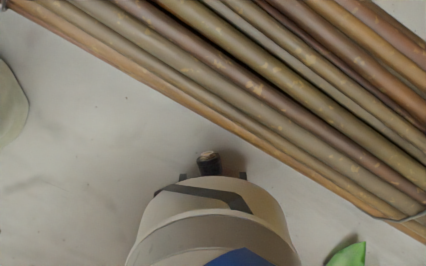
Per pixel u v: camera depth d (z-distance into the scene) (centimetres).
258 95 18.0
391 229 31.4
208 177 22.2
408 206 21.3
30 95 24.0
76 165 25.2
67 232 25.8
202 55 17.0
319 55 17.6
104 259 26.6
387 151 19.3
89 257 26.4
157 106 25.8
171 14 18.7
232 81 17.8
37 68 23.8
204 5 17.3
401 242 31.9
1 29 23.0
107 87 24.9
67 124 24.7
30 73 23.8
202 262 14.5
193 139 26.7
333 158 19.7
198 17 16.2
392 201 21.1
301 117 18.5
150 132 25.9
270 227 17.4
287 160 21.2
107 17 16.2
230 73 17.4
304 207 29.4
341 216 30.2
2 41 23.2
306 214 29.5
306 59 17.5
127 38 16.9
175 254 15.3
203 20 16.3
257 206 20.3
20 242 25.2
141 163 26.1
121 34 16.8
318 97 18.0
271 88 18.0
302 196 29.2
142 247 16.9
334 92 19.1
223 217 16.8
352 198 22.7
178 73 18.1
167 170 26.6
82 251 26.2
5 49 23.3
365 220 30.8
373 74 18.3
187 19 16.4
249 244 15.7
